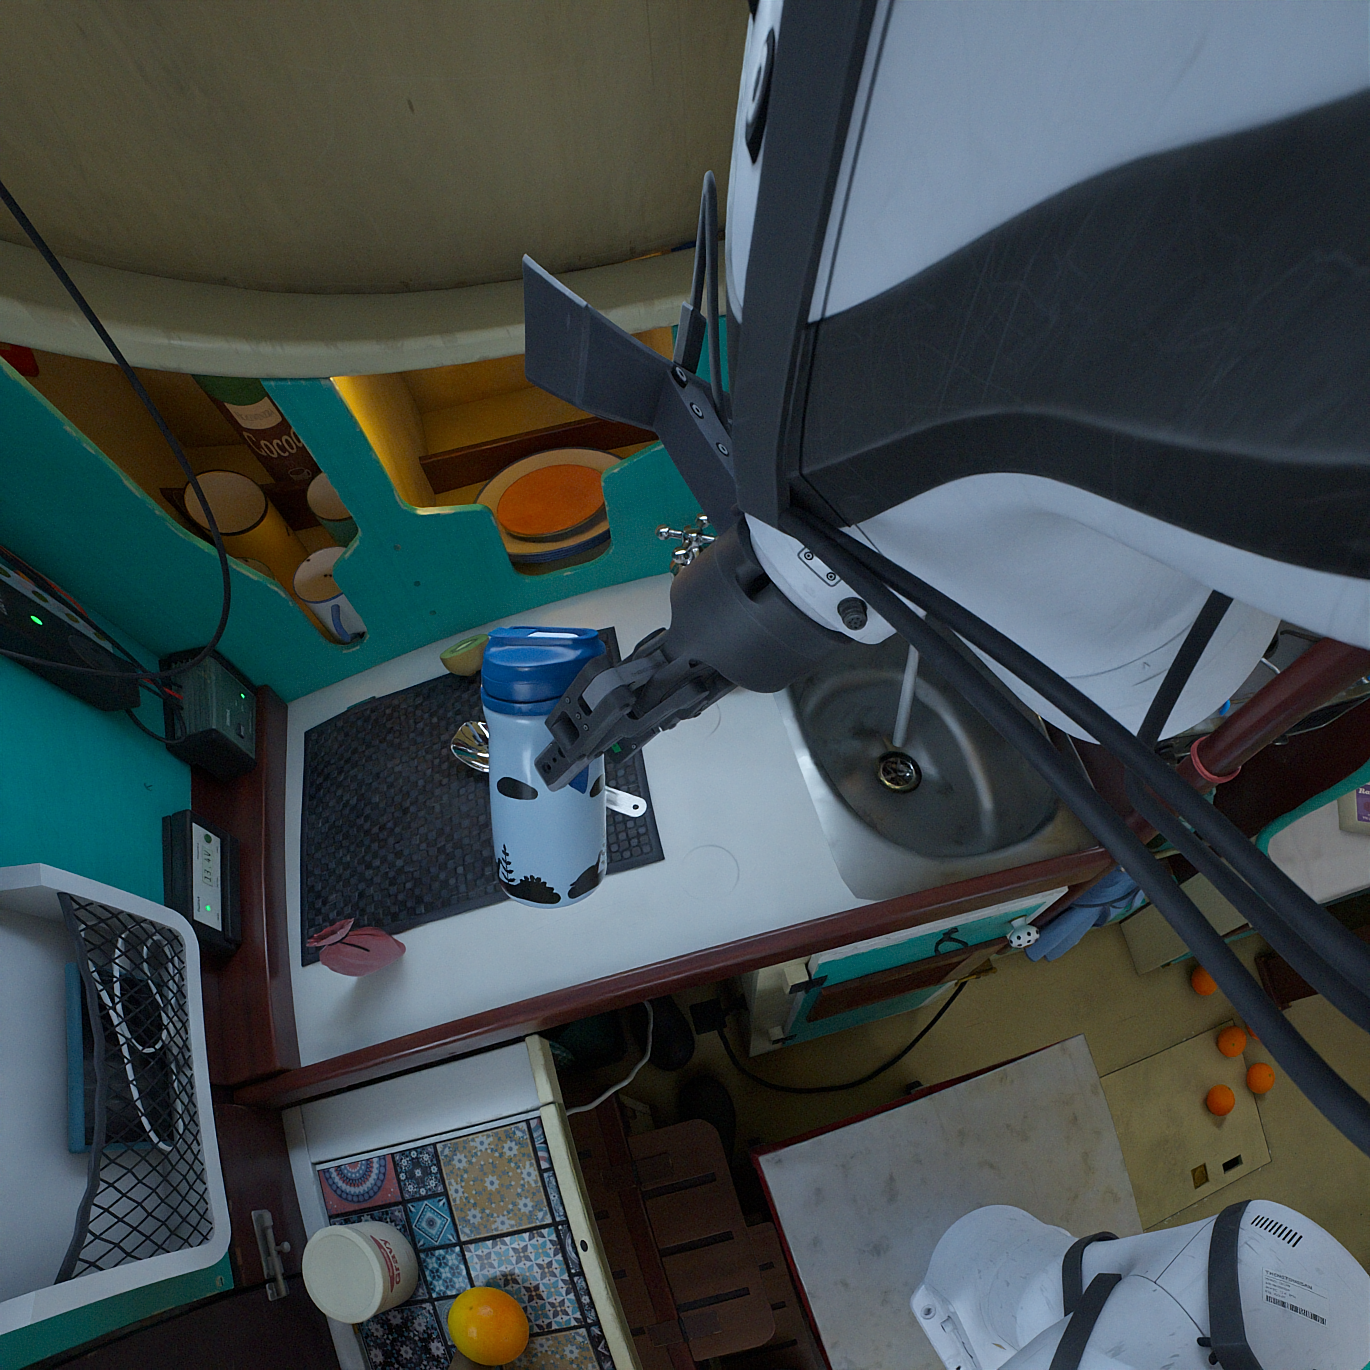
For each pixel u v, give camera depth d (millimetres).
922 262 77
